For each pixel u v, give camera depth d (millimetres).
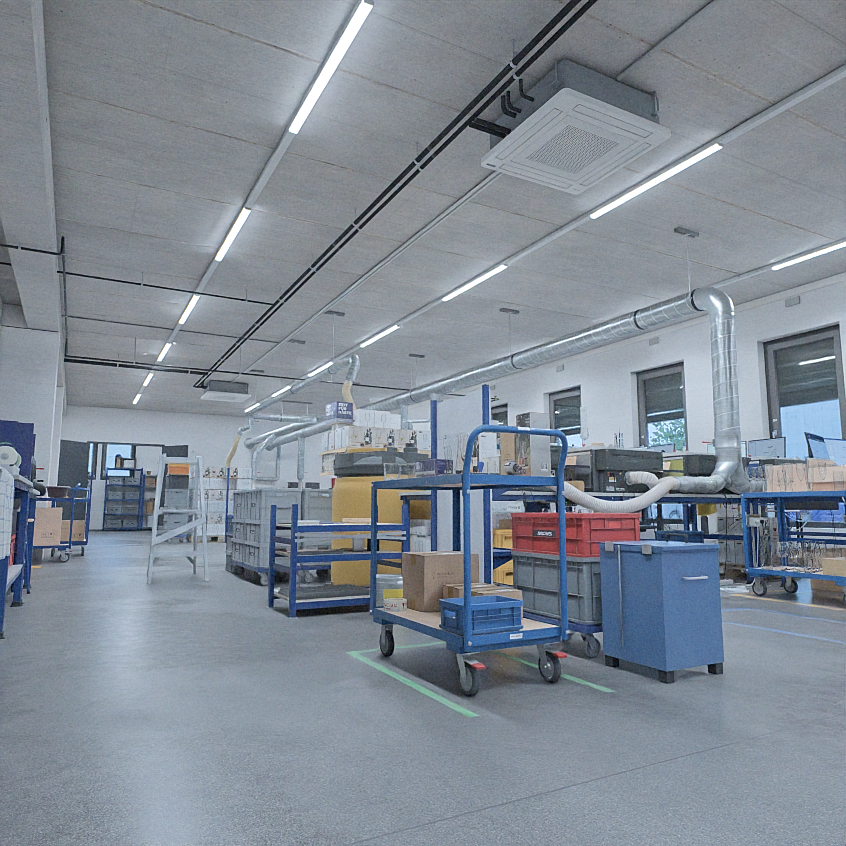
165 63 4108
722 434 6046
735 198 5889
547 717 2204
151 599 5045
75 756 1853
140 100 4481
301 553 4323
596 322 9807
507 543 4878
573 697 2438
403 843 1373
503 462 2905
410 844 1369
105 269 7656
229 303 8920
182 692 2498
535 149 4530
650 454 5845
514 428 2564
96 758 1838
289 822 1465
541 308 9130
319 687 2570
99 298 8718
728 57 4049
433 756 1856
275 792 1619
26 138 4403
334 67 4044
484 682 2647
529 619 2871
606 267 7570
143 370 13263
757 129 4818
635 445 10525
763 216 6247
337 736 2018
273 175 5488
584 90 4078
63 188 5720
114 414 18226
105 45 3949
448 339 10804
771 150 5100
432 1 3606
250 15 3710
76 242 6879
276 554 4728
